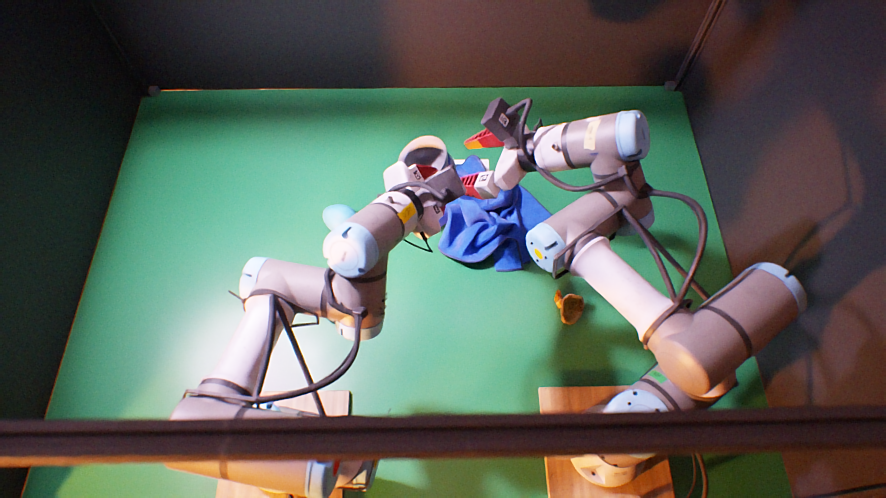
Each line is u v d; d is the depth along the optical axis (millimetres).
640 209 764
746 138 1085
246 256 1156
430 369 1049
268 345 637
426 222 812
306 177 1247
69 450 293
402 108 1340
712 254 1164
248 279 727
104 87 1198
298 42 1245
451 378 1042
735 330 620
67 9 1078
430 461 974
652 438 298
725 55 1159
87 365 1048
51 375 1022
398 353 1063
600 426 303
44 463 304
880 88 751
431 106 1344
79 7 1115
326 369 1048
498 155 1278
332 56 1281
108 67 1213
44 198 1011
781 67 969
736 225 1126
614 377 1044
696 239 1180
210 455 293
